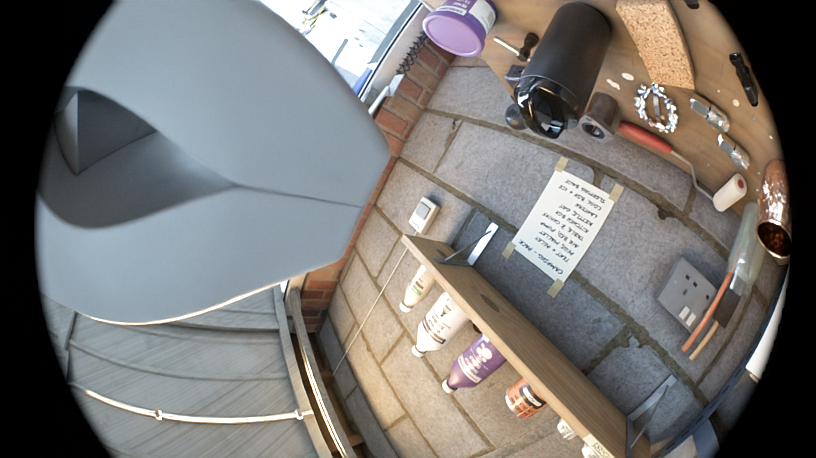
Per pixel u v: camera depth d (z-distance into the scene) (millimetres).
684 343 141
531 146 467
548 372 260
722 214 124
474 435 409
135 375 221
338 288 1051
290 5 1488
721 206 114
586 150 366
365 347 809
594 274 329
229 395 467
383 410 667
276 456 375
